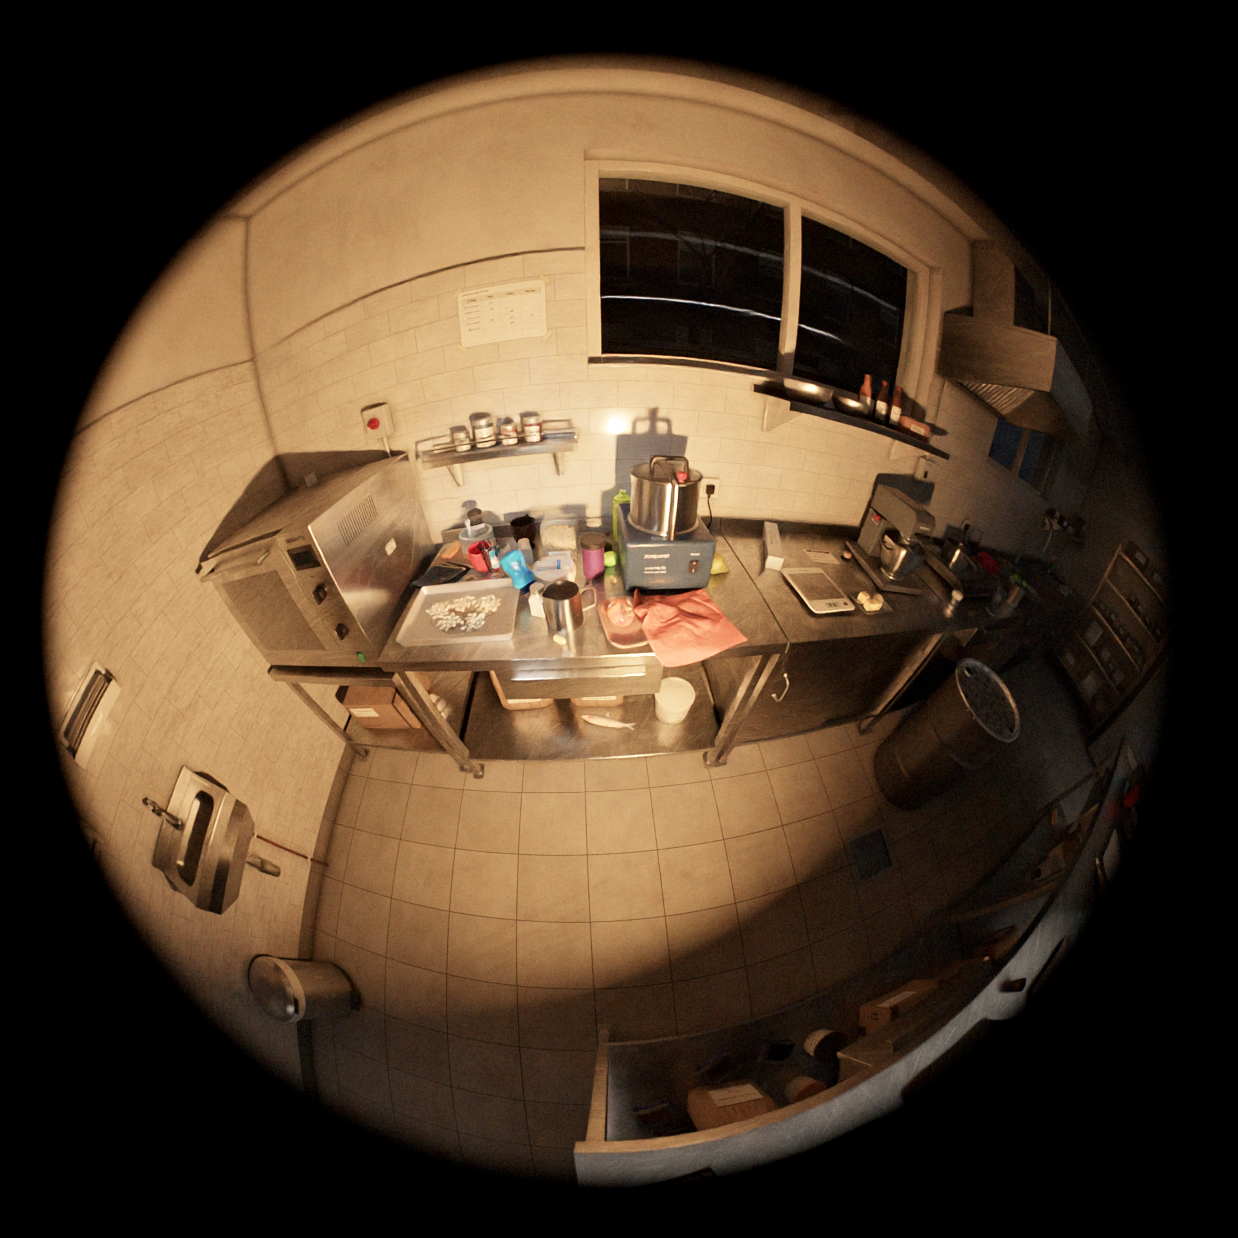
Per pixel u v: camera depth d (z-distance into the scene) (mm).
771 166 301
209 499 578
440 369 858
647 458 1162
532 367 904
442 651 858
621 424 1069
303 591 696
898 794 1143
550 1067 451
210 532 610
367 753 1471
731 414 1042
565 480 1205
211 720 591
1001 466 1063
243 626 752
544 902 1026
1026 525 1250
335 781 1246
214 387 432
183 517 469
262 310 435
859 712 1396
